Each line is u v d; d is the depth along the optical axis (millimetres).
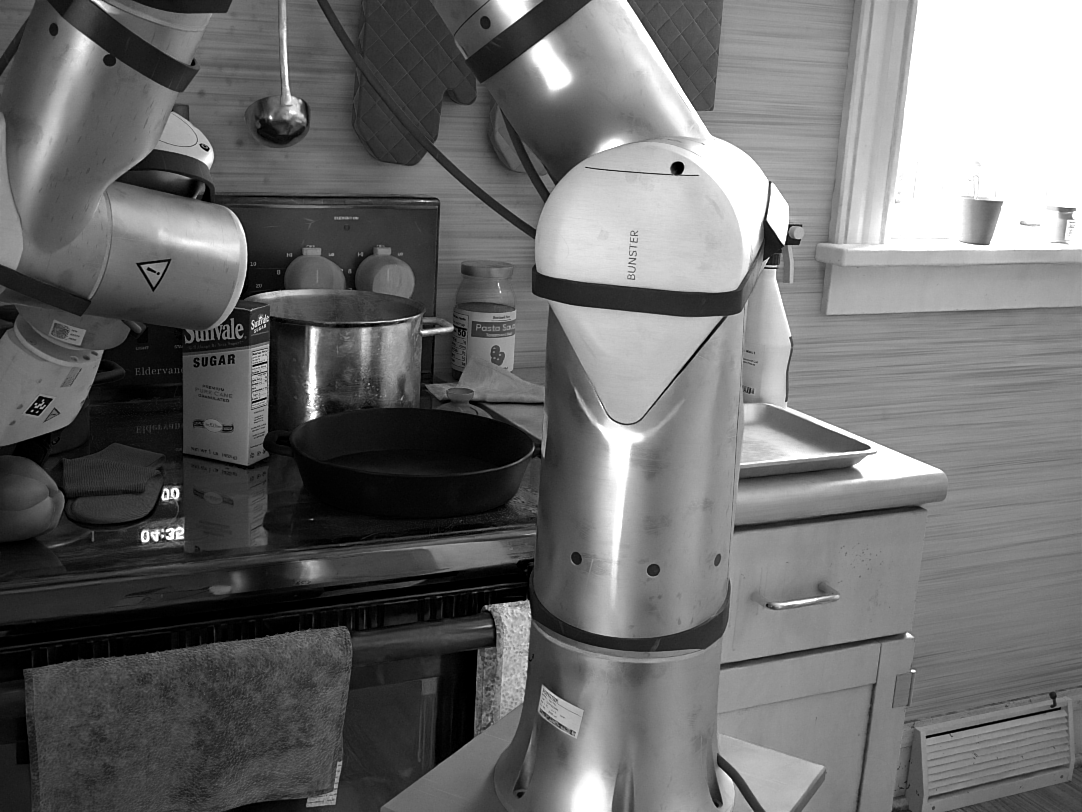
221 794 1158
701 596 810
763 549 1519
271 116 1691
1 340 1108
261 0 1725
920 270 2298
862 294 2256
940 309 2340
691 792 838
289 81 1767
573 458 792
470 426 1534
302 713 1175
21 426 1139
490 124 1876
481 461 1515
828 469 1586
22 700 1071
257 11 1727
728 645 1532
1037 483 2584
